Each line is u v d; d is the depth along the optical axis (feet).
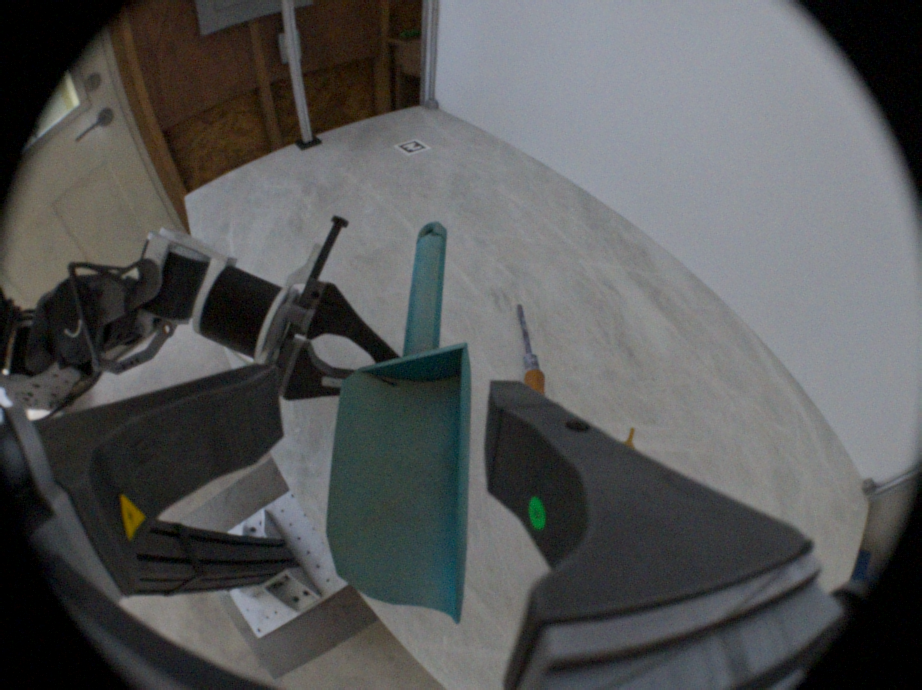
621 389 1.514
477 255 1.895
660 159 1.771
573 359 1.582
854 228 0.931
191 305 0.660
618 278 1.903
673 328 1.741
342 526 0.648
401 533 0.692
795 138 1.001
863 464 1.205
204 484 0.235
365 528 0.671
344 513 0.662
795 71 0.769
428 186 2.236
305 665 2.205
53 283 2.264
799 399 1.547
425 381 0.841
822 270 1.213
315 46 2.972
